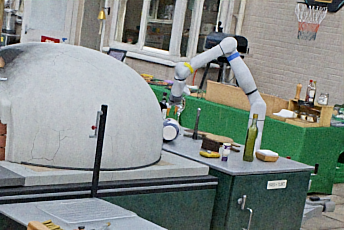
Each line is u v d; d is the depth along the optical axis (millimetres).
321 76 11442
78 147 4228
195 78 12441
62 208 3830
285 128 8589
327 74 11362
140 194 4399
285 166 4977
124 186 4315
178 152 5014
